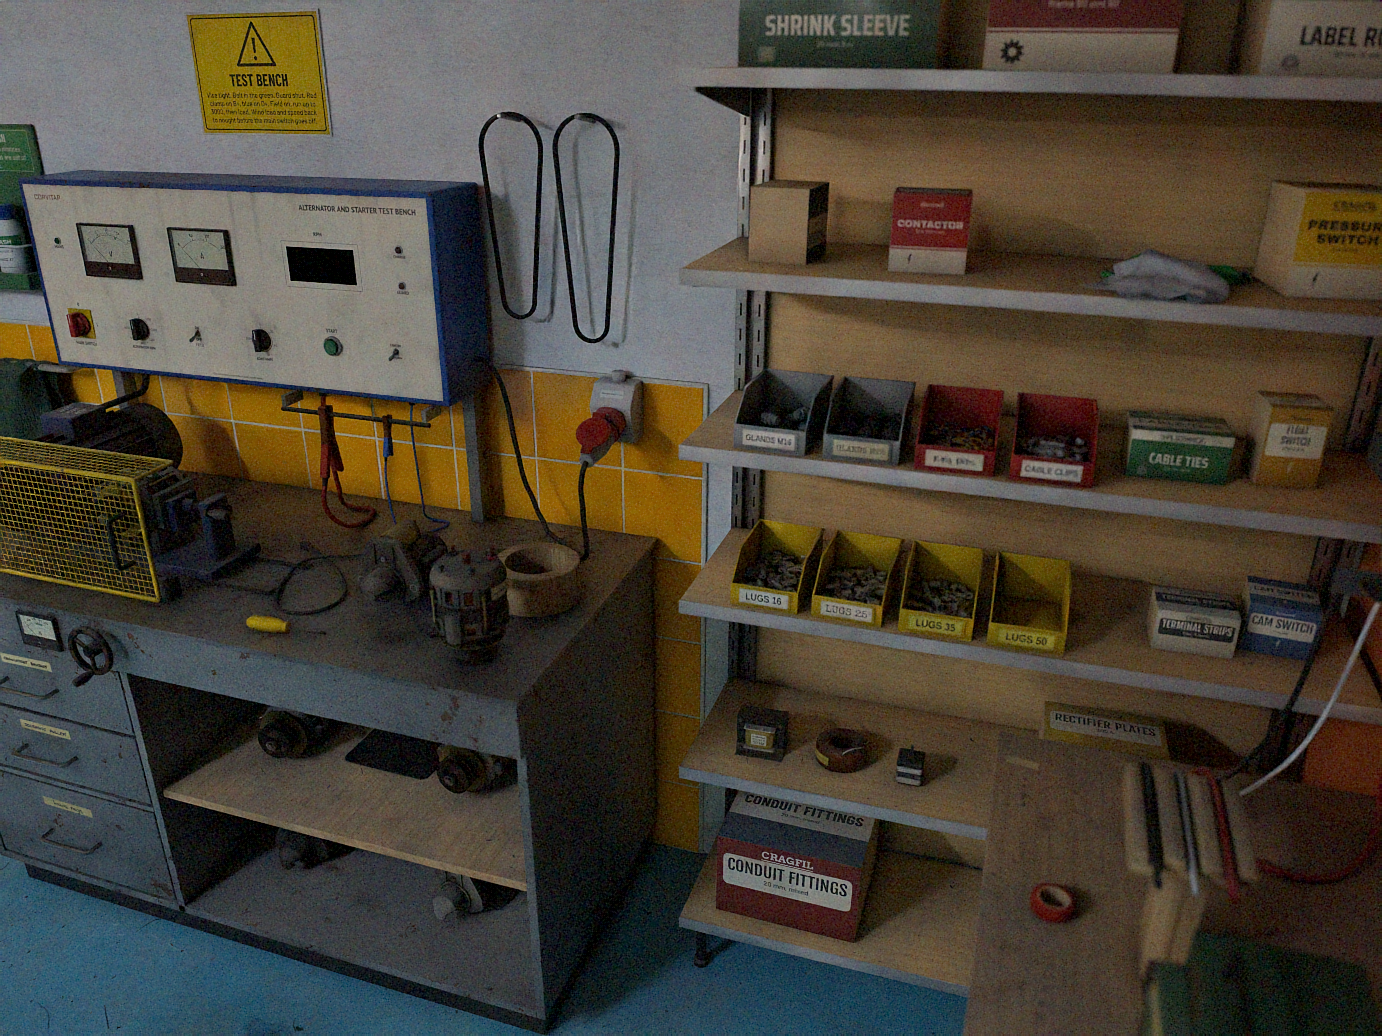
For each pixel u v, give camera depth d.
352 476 2.560
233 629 1.965
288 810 2.167
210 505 2.114
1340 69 1.403
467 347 2.201
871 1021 2.196
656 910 2.487
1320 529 1.545
